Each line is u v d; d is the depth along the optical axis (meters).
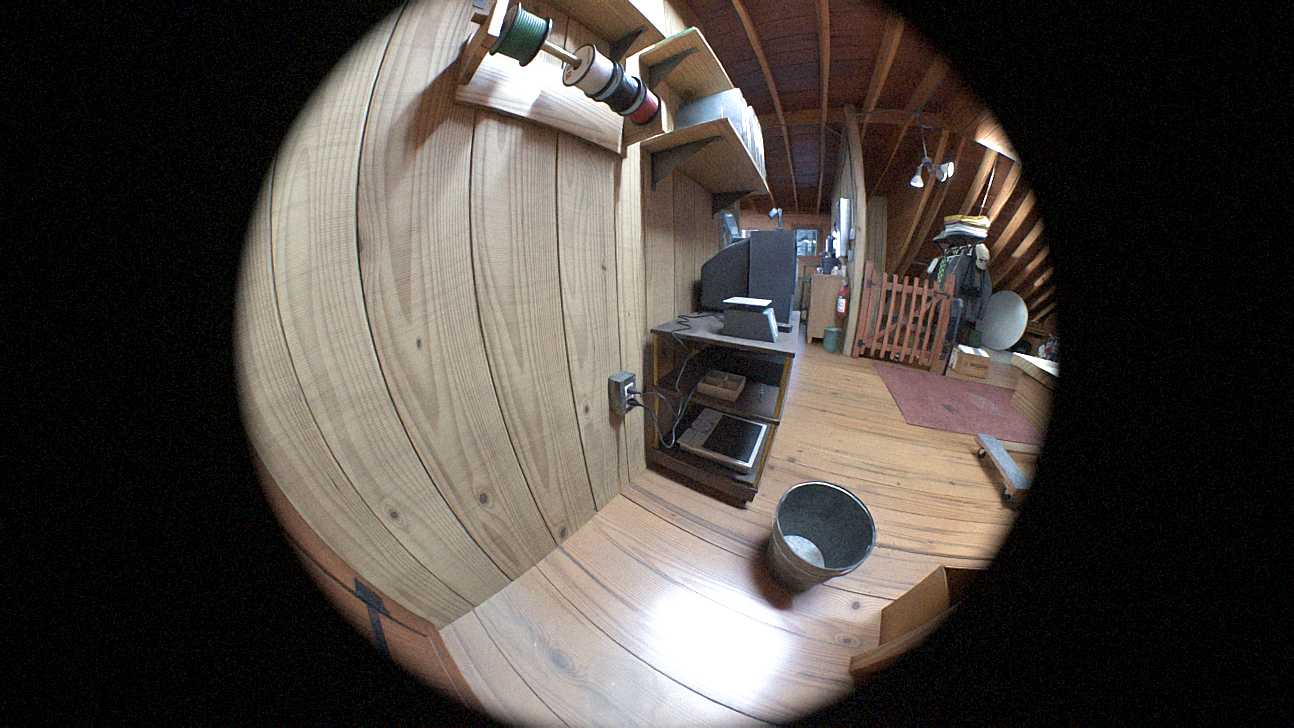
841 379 1.580
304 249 0.122
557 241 0.478
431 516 0.292
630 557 0.560
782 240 0.706
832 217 3.428
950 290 1.214
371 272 0.212
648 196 0.692
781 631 0.291
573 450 0.599
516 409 0.451
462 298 0.338
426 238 0.270
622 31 0.362
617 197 0.588
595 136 0.462
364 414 0.215
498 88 0.260
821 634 0.247
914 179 1.144
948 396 1.038
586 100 0.411
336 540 0.129
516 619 0.332
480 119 0.274
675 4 0.558
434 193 0.261
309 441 0.135
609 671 0.240
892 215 2.619
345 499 0.166
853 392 1.373
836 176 2.612
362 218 0.183
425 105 0.193
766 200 4.437
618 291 0.658
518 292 0.424
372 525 0.194
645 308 0.772
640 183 0.650
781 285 0.748
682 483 0.852
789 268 0.717
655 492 0.814
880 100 1.058
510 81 0.270
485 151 0.304
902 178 2.017
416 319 0.280
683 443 0.847
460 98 0.221
